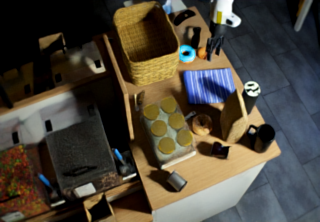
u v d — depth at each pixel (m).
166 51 1.490
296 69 2.635
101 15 2.921
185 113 1.417
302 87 2.543
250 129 1.380
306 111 2.429
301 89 2.532
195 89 1.466
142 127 1.381
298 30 2.853
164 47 1.502
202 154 1.322
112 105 1.372
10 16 2.937
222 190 1.506
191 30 1.664
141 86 1.486
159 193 1.239
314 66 2.656
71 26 2.853
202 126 1.386
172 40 1.455
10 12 2.966
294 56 2.706
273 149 1.333
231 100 1.243
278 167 2.199
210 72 1.508
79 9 2.965
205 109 1.428
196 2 3.018
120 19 1.532
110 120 1.454
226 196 1.654
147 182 1.261
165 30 1.518
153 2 1.521
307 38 2.821
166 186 1.254
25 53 2.697
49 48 1.548
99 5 2.990
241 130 1.264
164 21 1.504
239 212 2.044
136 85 1.483
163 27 1.530
